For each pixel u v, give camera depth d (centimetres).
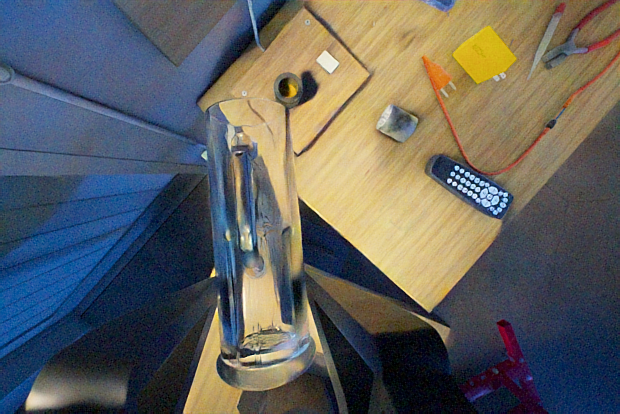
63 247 70.1
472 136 46.7
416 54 44.7
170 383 8.7
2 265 54.0
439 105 45.7
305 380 45.0
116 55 23.6
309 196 45.0
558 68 47.1
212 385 46.7
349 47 43.6
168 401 8.2
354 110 44.5
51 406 5.3
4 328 76.8
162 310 8.4
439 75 43.8
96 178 59.0
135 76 27.4
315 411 39.9
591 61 47.6
